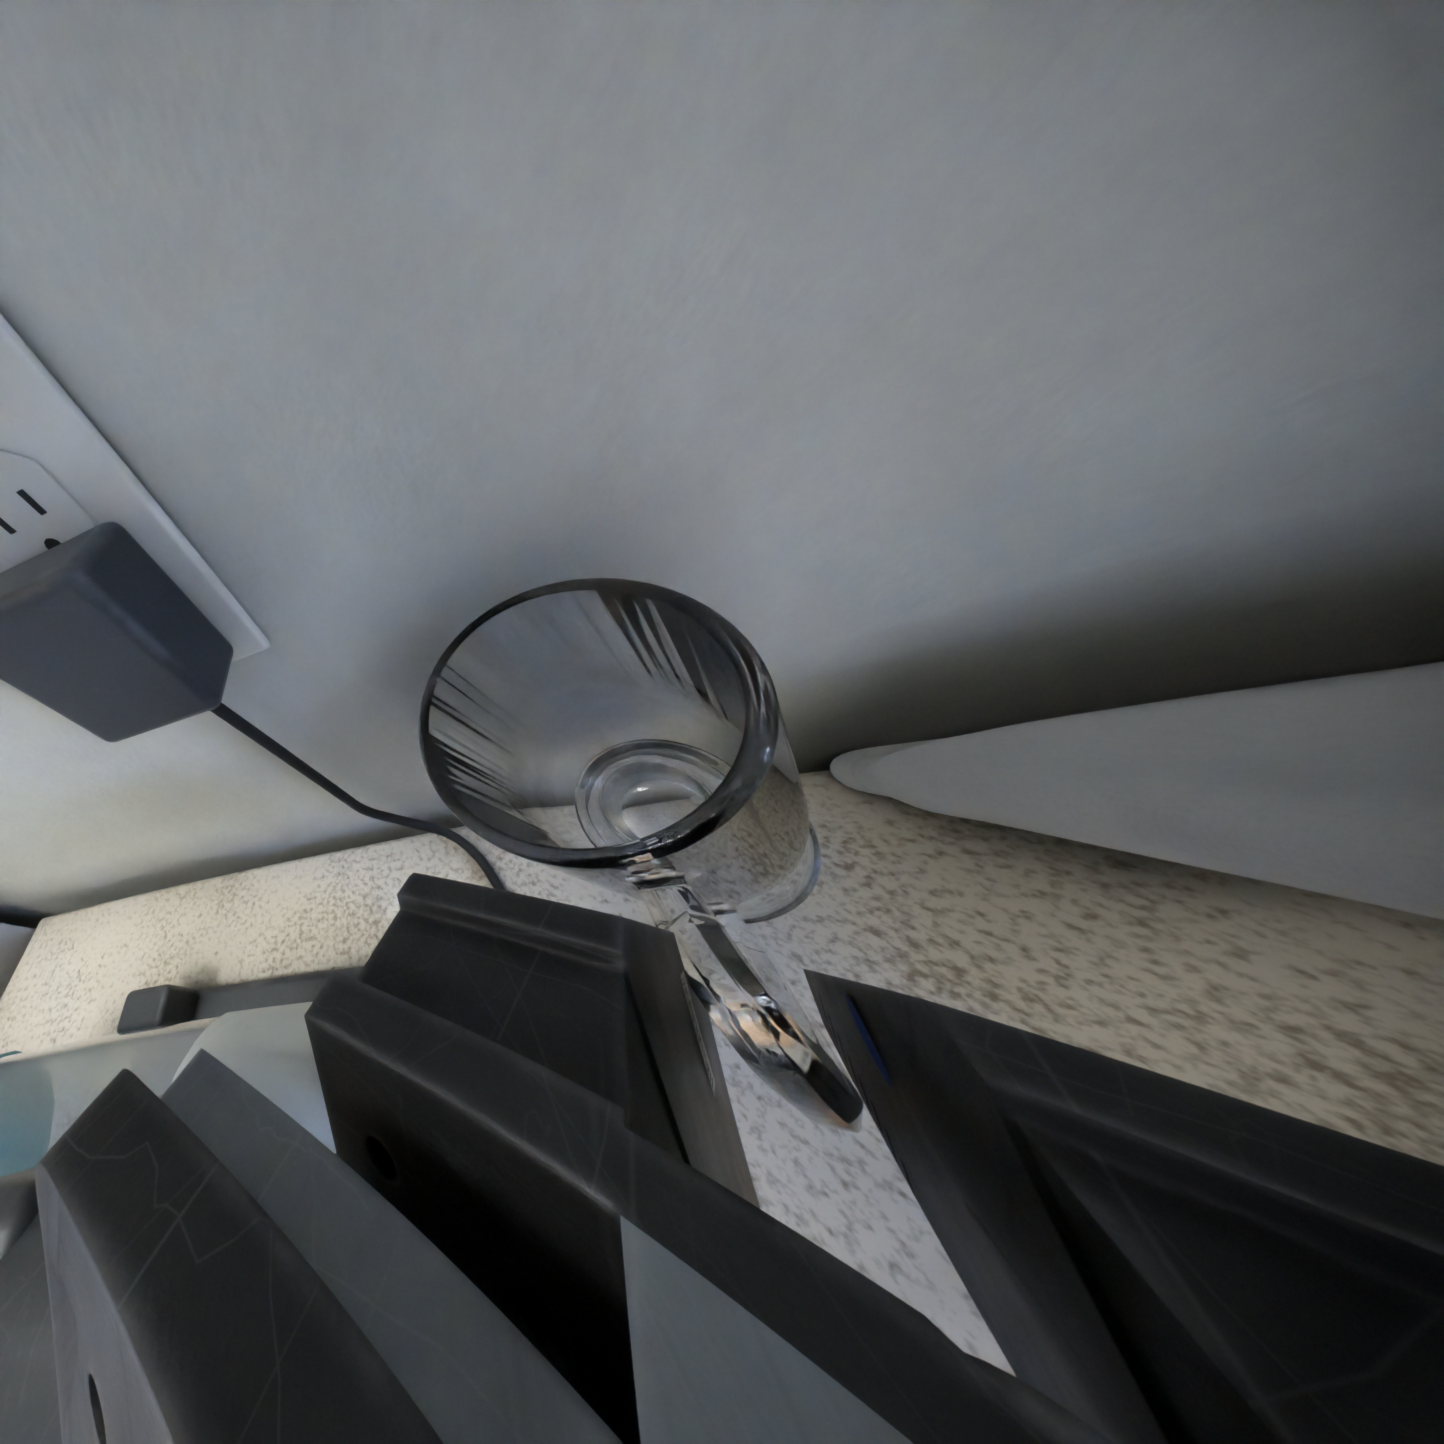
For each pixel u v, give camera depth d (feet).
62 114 0.258
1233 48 0.287
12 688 0.587
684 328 0.327
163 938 0.989
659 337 0.329
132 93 0.253
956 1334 0.464
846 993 0.197
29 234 0.286
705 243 0.299
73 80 0.252
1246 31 0.284
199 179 0.269
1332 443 0.431
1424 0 0.290
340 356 0.325
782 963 0.595
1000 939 0.565
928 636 0.563
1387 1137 0.478
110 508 0.390
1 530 0.401
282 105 0.254
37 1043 0.965
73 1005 0.983
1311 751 0.439
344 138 0.261
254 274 0.295
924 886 0.602
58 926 1.150
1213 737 0.478
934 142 0.287
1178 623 0.559
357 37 0.243
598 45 0.250
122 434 0.361
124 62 0.248
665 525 0.436
